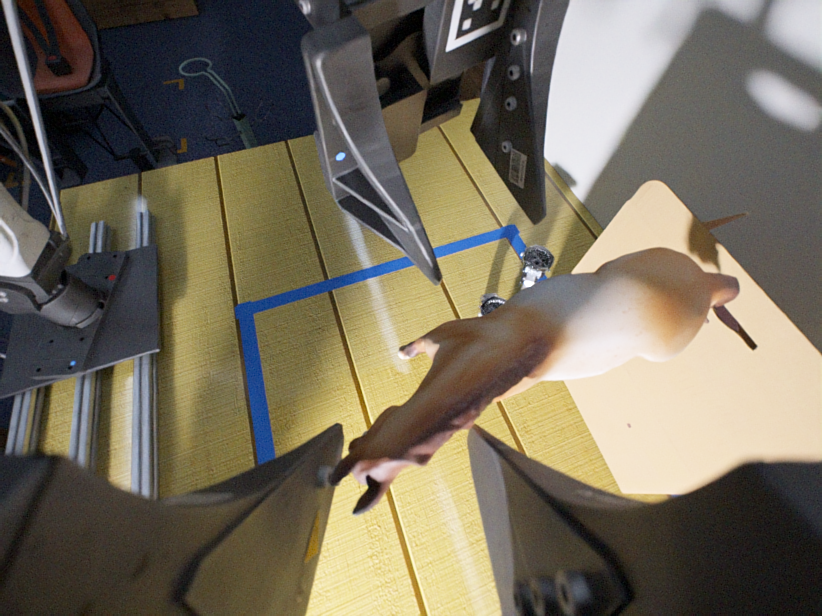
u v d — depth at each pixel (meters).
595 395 0.419
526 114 0.179
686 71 0.419
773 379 0.228
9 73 1.110
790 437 0.226
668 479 0.337
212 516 0.051
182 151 2.067
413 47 0.165
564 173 0.671
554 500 0.065
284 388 0.482
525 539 0.077
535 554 0.072
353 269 0.578
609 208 0.593
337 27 0.114
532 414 0.467
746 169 0.391
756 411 0.243
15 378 0.462
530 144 0.186
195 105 2.284
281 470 0.081
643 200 0.289
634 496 0.421
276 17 2.857
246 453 0.443
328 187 0.199
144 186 0.668
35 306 0.417
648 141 0.491
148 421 0.442
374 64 0.161
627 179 0.542
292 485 0.081
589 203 0.633
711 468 0.288
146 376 0.469
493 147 0.215
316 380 0.488
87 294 0.479
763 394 0.236
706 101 0.409
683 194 0.467
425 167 0.696
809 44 0.318
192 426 0.458
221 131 2.158
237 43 2.659
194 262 0.584
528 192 0.206
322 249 0.597
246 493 0.065
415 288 0.560
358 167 0.186
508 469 0.088
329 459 0.114
